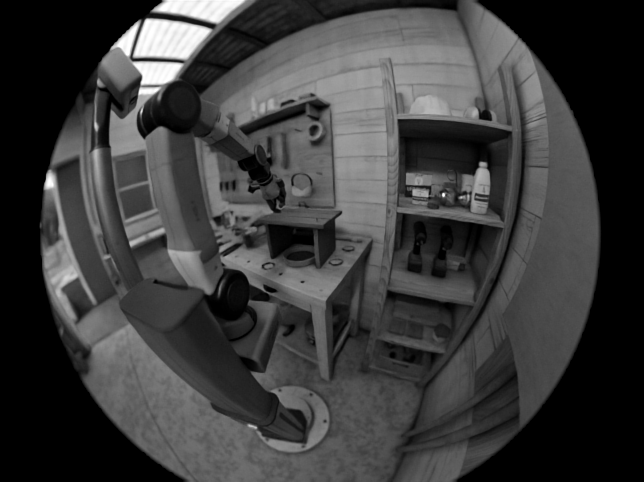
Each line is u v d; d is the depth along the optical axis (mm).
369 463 380
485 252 595
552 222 111
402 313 907
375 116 806
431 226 866
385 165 888
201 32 496
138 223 1268
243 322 347
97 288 1216
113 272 986
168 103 149
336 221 1180
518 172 294
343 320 1253
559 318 62
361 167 963
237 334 337
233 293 333
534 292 137
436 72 528
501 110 336
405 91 665
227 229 1430
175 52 573
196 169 247
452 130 464
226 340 238
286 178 1240
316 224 692
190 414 566
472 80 441
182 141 205
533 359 80
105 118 106
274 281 713
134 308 149
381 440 514
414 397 743
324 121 941
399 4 346
